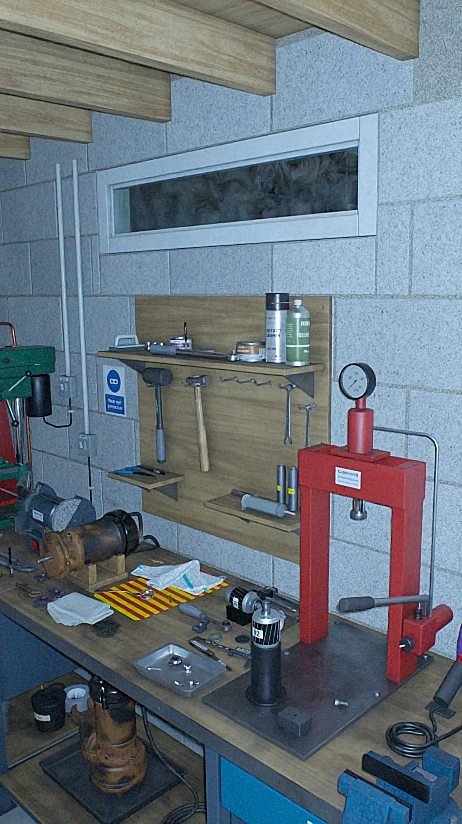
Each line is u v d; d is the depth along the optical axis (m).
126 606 2.049
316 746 1.395
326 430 1.907
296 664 1.705
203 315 2.187
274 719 1.486
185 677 1.667
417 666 1.686
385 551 1.850
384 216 1.715
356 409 1.621
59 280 2.772
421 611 1.581
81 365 2.698
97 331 2.632
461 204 1.572
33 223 2.851
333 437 1.918
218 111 2.055
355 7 1.404
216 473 2.242
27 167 2.830
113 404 2.613
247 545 2.186
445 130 1.575
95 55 1.973
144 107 2.116
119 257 2.481
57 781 2.335
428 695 1.584
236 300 2.079
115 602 2.076
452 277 1.612
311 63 1.803
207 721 1.501
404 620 1.584
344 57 1.731
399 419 1.764
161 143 2.247
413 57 1.591
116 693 2.222
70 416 2.814
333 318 1.867
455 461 1.669
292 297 1.928
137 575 2.270
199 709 1.545
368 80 1.694
